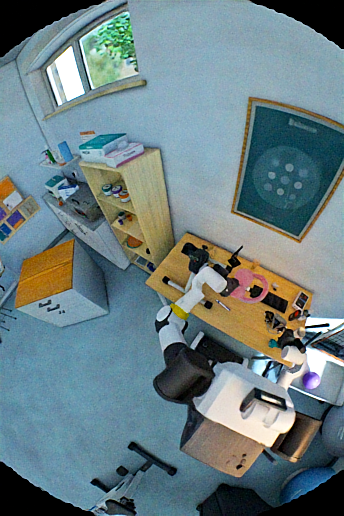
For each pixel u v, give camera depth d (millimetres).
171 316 646
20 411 1102
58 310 1466
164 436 1110
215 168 885
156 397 1353
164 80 584
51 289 1257
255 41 262
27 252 2230
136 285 2091
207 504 476
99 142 865
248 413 241
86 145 883
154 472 854
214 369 459
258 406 241
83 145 901
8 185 1467
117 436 1101
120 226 1580
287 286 1146
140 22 299
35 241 2299
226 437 272
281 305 1049
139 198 1052
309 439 212
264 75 374
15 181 1611
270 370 1326
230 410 315
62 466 748
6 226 1736
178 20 268
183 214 1391
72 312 1607
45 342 1695
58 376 1456
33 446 826
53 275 1341
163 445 1051
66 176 2249
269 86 402
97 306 1668
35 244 2319
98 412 1249
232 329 1027
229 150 749
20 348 1624
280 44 224
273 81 376
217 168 878
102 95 770
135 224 1568
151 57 486
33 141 1543
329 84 248
